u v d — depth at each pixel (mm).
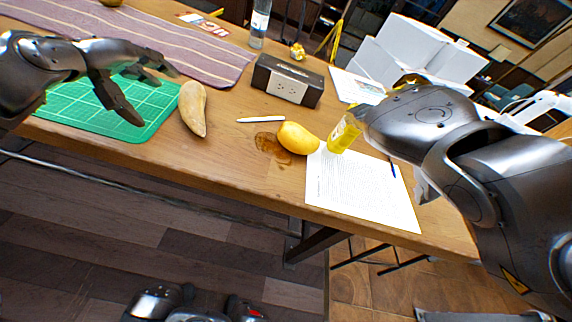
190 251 1068
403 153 168
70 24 511
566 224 91
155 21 653
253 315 440
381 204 458
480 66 2137
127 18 616
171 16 719
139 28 601
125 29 575
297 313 1043
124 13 628
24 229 909
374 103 771
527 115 1216
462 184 117
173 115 432
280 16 3962
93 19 558
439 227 472
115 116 381
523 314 836
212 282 1013
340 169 489
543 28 3414
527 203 93
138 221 1078
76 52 240
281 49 839
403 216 456
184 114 396
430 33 1946
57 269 863
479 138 142
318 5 3727
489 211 106
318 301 1109
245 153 428
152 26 631
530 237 95
